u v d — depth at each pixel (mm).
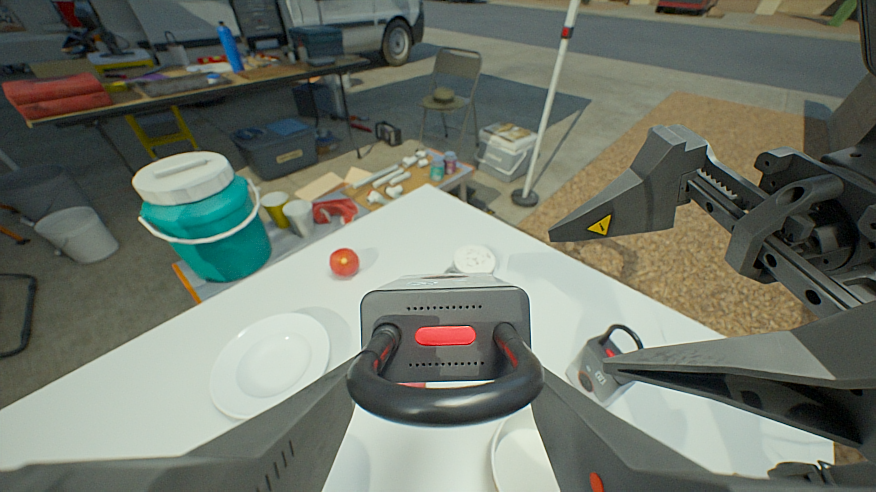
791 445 496
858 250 115
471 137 3116
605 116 3679
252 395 509
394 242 832
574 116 3649
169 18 2843
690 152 160
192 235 832
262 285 709
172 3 2815
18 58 2555
